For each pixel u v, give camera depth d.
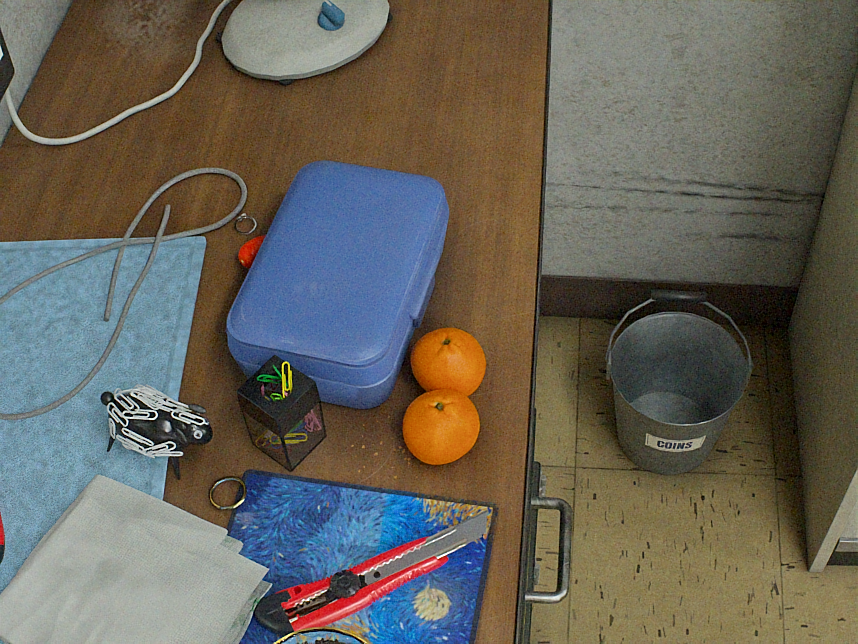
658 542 1.693
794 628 1.593
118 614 0.844
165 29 1.293
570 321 1.952
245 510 0.909
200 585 0.861
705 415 1.818
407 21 1.277
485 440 0.941
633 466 1.775
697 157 1.657
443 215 1.016
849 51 1.476
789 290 1.848
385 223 0.988
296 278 0.956
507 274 1.046
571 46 1.530
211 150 1.164
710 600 1.630
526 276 1.044
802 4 1.430
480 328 1.010
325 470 0.930
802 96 1.547
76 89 1.238
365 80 1.217
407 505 0.906
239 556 0.880
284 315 0.933
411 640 0.836
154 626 0.838
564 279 1.884
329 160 1.146
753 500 1.726
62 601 0.850
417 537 0.888
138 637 0.832
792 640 1.582
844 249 1.549
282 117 1.188
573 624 1.621
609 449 1.796
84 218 1.115
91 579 0.862
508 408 0.959
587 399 1.855
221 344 1.013
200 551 0.883
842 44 1.469
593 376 1.882
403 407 0.964
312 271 0.959
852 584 1.628
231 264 1.068
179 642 0.833
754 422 1.812
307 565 0.877
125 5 1.329
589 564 1.678
